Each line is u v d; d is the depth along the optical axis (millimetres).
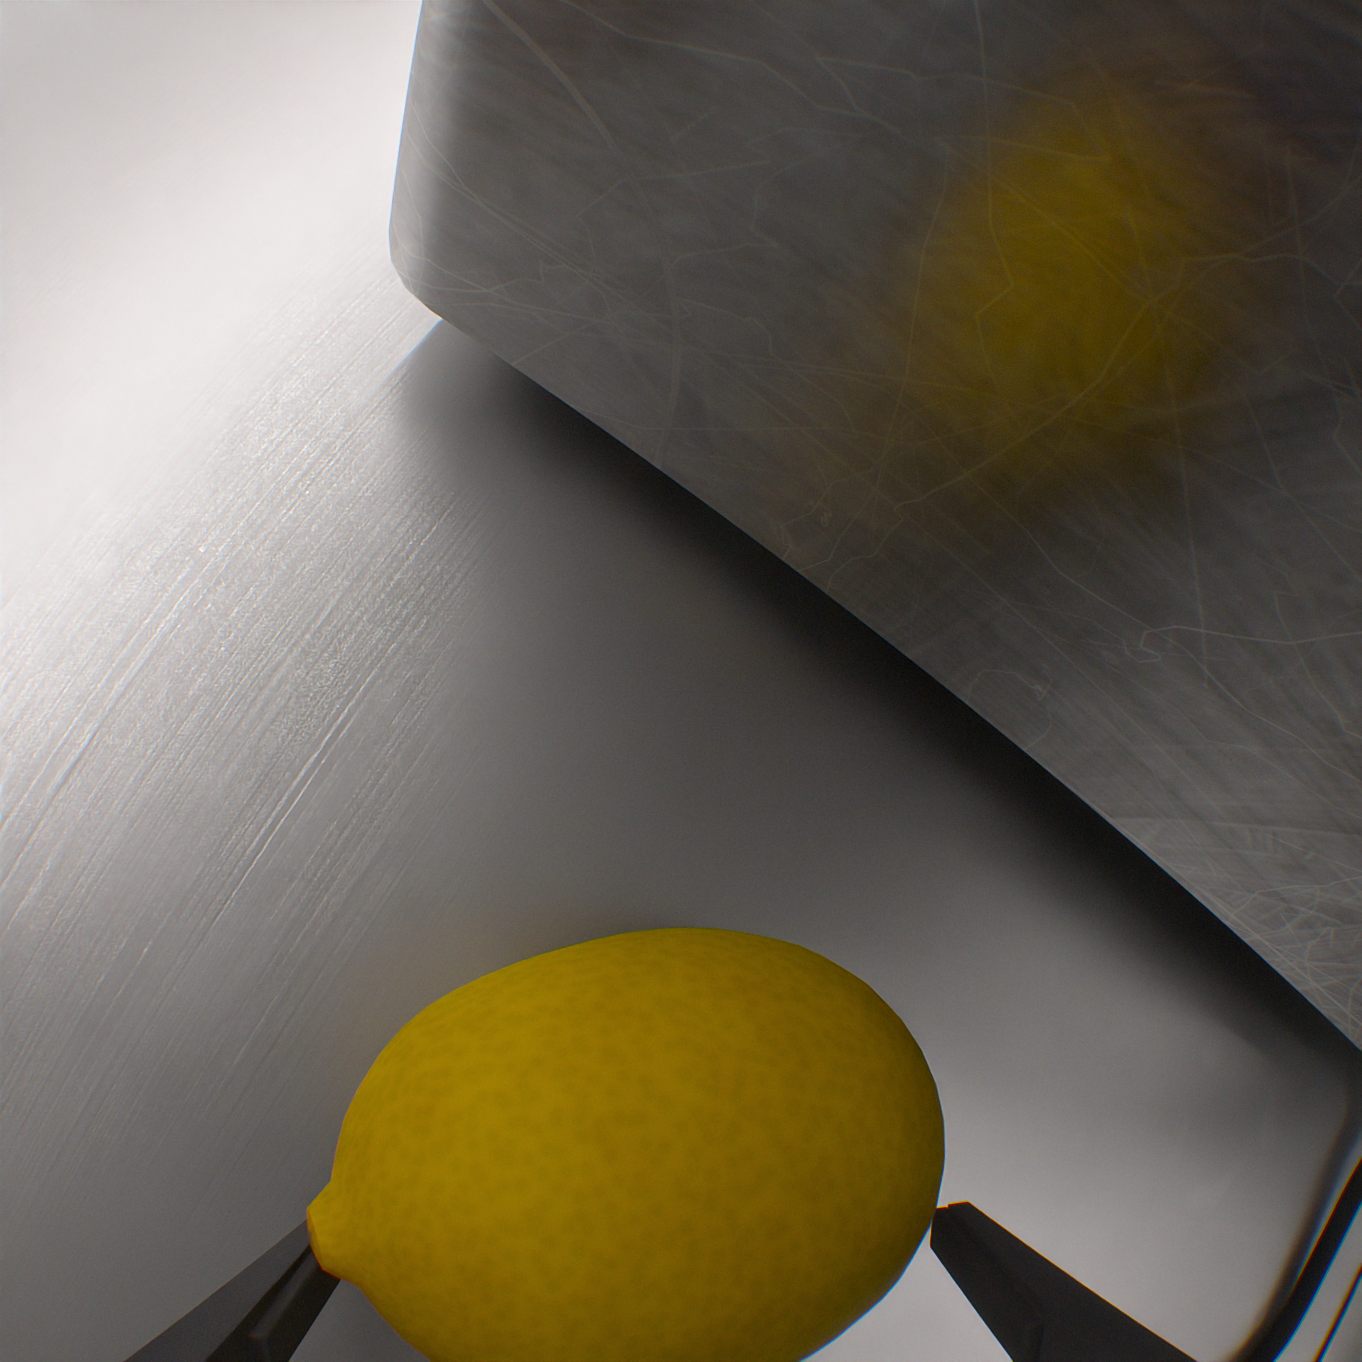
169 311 131
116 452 124
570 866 131
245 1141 110
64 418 123
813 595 151
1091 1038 149
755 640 146
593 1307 70
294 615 128
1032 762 157
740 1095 80
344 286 140
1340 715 86
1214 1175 152
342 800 124
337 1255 77
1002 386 82
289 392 134
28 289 124
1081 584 97
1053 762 130
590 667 138
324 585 130
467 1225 72
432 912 125
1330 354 57
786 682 146
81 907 111
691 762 139
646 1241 71
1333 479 66
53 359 124
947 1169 137
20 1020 104
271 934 118
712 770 140
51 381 123
